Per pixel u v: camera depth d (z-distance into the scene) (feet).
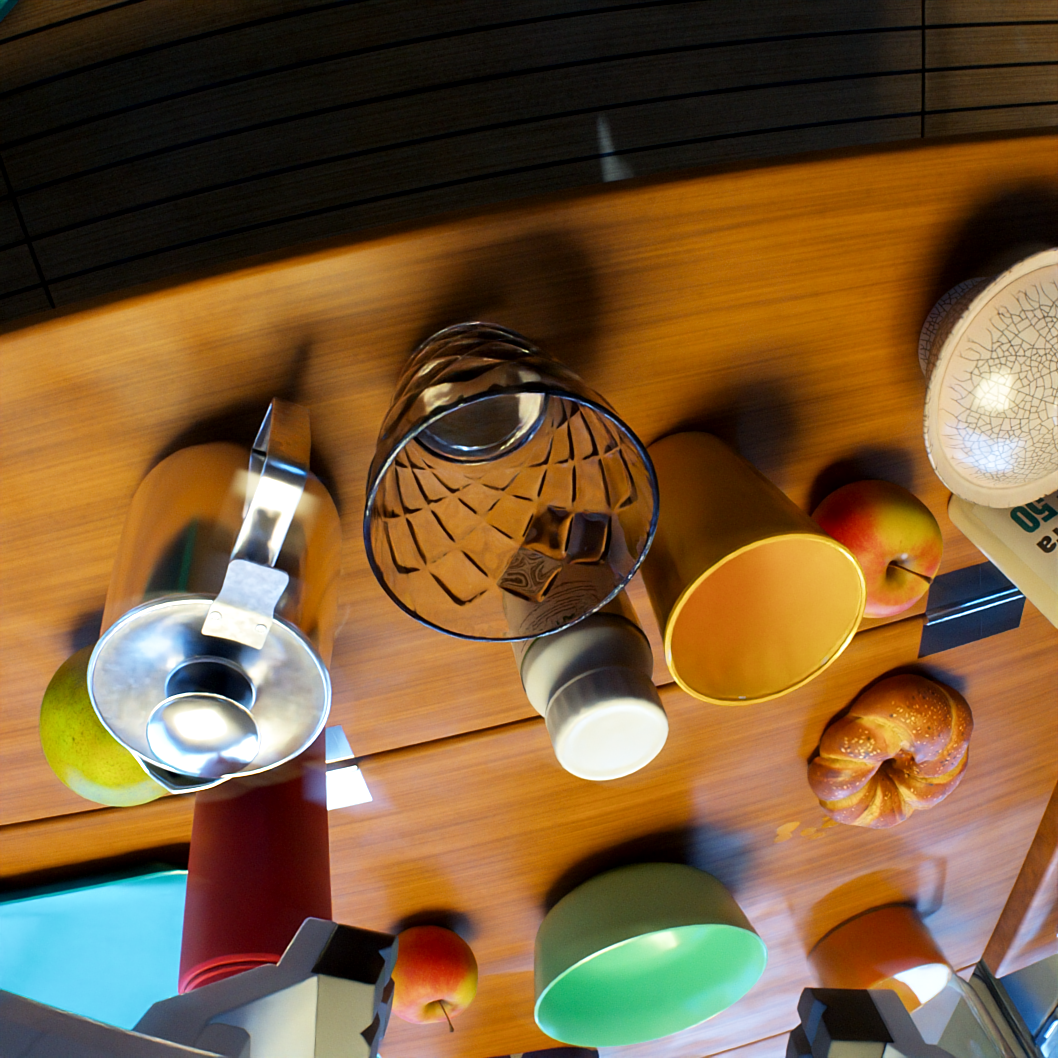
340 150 3.111
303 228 3.240
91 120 2.859
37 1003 0.270
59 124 2.839
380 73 2.988
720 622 1.145
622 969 1.815
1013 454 1.044
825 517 1.205
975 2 3.170
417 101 3.068
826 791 1.569
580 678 1.023
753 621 1.133
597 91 3.163
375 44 2.929
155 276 3.218
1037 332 0.958
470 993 1.597
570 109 3.183
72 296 3.186
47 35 2.664
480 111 3.129
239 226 3.186
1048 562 1.130
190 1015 0.315
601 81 3.144
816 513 1.236
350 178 3.174
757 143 3.375
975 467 1.081
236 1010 0.328
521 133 3.201
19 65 2.694
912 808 1.651
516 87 3.104
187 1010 0.318
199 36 2.790
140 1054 0.255
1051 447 1.035
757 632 1.118
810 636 1.065
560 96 3.150
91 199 3.010
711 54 3.152
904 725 1.485
